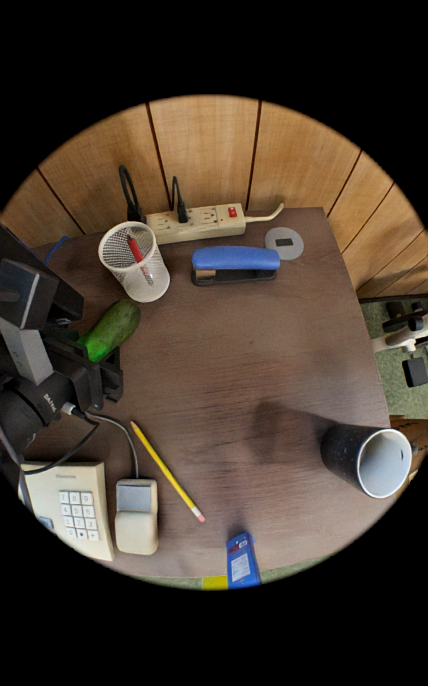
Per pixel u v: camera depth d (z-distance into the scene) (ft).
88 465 0.914
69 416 1.049
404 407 3.236
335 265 1.219
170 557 0.859
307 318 1.138
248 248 1.065
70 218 1.452
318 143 1.102
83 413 0.700
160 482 0.956
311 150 1.155
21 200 1.181
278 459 0.963
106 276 1.256
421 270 2.705
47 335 0.742
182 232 1.214
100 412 1.050
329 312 1.143
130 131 0.967
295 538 0.861
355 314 1.134
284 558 0.836
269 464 0.959
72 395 0.725
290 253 1.241
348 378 1.046
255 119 0.972
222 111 0.921
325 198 1.537
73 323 1.185
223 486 0.942
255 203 1.560
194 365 1.095
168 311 1.180
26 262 0.603
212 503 0.924
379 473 0.777
